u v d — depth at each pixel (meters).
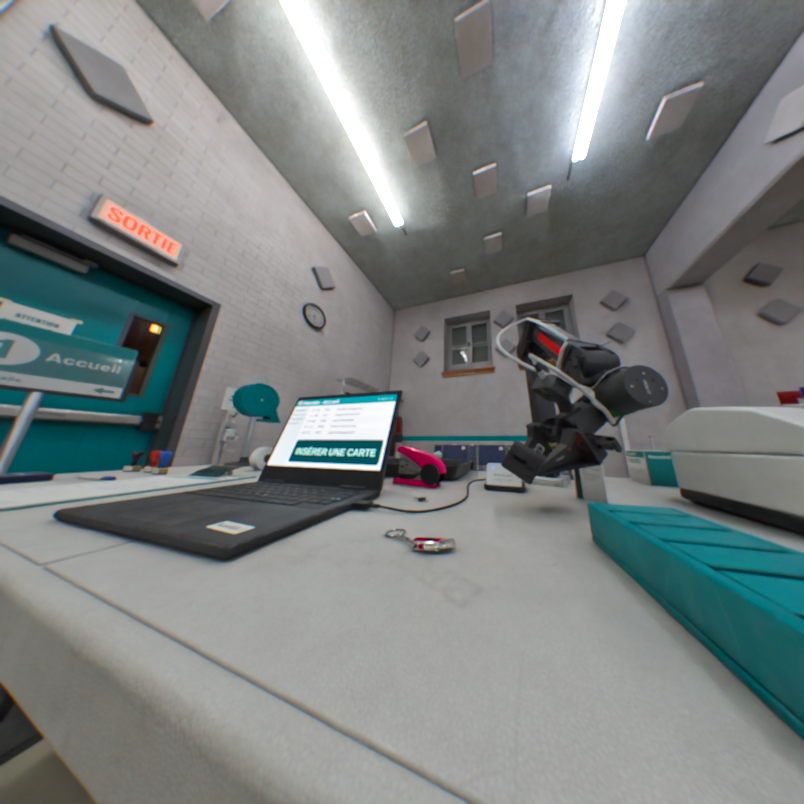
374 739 0.064
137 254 1.490
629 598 0.124
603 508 0.186
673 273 2.996
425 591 0.128
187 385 1.681
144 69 1.574
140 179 1.524
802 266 2.877
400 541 0.195
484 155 2.360
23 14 1.170
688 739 0.064
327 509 0.252
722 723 0.068
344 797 0.055
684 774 0.057
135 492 0.366
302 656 0.088
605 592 0.129
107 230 1.381
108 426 1.466
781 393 0.501
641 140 2.232
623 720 0.069
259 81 1.894
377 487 0.361
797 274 2.874
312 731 0.066
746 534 0.133
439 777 0.057
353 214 2.978
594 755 0.061
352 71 1.838
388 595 0.125
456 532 0.217
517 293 4.146
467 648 0.092
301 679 0.080
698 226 2.584
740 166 2.108
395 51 1.743
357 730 0.066
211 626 0.102
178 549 0.176
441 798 0.054
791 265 2.916
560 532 0.220
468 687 0.077
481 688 0.077
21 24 1.163
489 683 0.079
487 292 4.369
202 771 0.064
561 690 0.077
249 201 2.197
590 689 0.077
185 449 1.653
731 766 0.059
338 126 2.157
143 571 0.145
